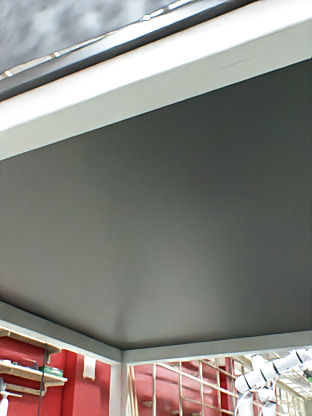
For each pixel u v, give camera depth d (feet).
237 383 9.916
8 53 1.786
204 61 1.396
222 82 1.471
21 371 13.621
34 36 1.753
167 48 1.468
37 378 14.668
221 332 4.738
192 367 27.092
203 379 28.269
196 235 2.774
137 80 1.469
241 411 9.685
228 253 3.004
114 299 3.828
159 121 1.866
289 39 1.323
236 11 1.400
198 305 3.960
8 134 1.705
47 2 1.825
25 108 1.672
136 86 1.488
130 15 1.568
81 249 2.958
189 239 2.823
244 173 2.191
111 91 1.508
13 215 2.564
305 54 1.371
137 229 2.708
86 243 2.879
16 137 1.720
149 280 3.439
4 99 1.758
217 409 27.446
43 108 1.623
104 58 1.581
